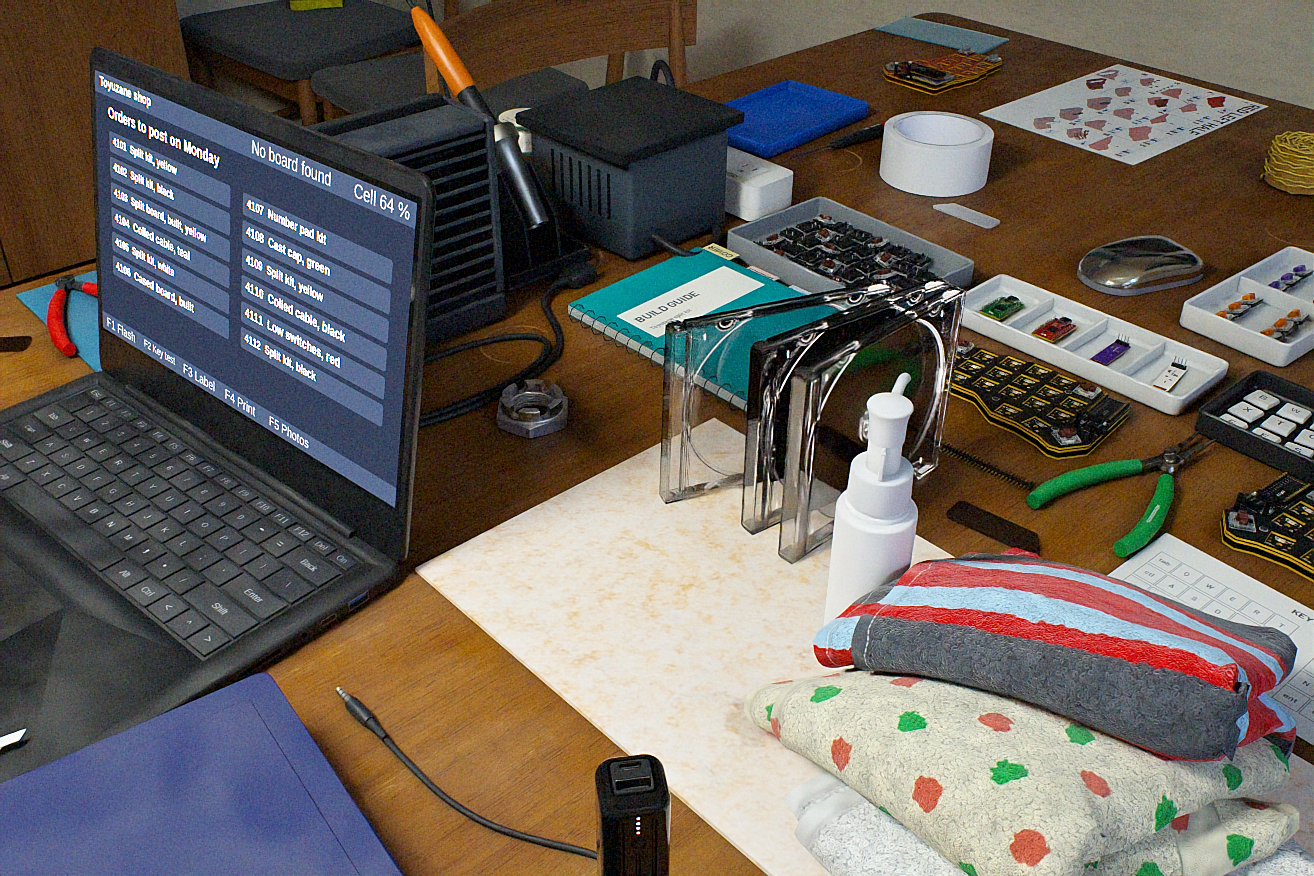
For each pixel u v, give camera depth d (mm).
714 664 663
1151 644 529
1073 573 626
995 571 622
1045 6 1764
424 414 856
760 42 2184
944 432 849
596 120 1048
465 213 948
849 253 1045
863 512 615
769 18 2148
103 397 855
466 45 1605
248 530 738
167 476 782
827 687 578
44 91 2175
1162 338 926
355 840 522
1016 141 1290
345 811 534
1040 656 535
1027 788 494
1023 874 476
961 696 552
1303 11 1518
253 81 2575
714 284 1000
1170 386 887
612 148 997
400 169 636
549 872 559
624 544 745
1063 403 866
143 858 513
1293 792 595
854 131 1311
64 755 597
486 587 712
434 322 927
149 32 2253
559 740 623
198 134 741
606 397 883
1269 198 1174
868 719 547
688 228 1080
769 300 978
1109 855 497
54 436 817
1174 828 518
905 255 1048
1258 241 1097
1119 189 1190
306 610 682
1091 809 487
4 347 936
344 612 691
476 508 778
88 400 852
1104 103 1383
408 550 713
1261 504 764
